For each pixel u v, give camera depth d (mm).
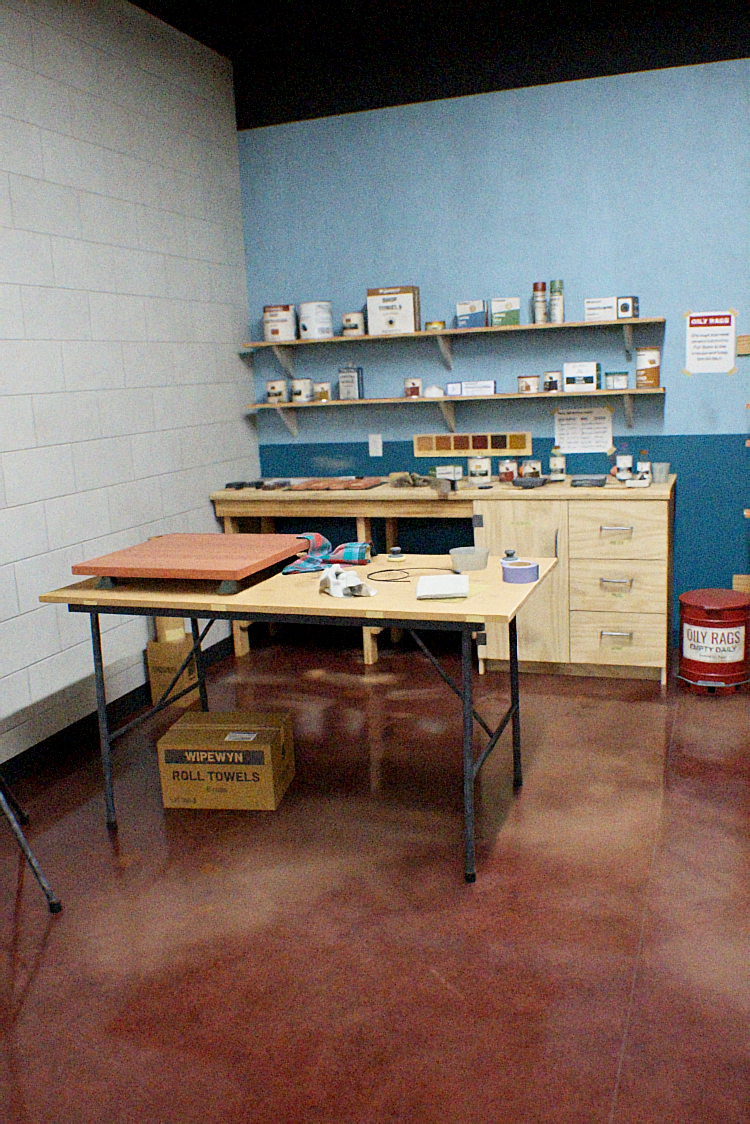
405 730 3810
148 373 4243
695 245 4294
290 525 5299
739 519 4470
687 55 4140
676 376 4439
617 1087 1840
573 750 3520
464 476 4872
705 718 3757
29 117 3454
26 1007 2175
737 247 4234
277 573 3076
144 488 4235
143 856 2881
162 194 4306
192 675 4267
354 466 5096
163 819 3125
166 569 2831
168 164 4344
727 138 4155
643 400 4514
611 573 4144
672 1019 2028
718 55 4097
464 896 2574
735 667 3980
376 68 4626
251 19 4792
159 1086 1906
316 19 4677
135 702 4192
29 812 3217
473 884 2633
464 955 2308
